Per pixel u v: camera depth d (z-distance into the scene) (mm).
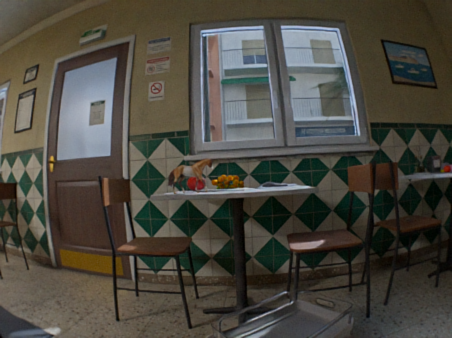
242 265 1292
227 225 1787
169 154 1852
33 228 1916
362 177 1259
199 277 1774
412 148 1713
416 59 1744
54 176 1926
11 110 2044
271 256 1748
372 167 1093
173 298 1523
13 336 639
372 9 1816
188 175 1123
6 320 740
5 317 762
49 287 1390
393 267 1098
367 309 1013
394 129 1737
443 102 1706
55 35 2059
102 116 1936
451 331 574
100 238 1857
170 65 1904
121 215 1851
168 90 1889
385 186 1225
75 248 1866
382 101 1759
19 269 1572
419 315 837
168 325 1151
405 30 1778
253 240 1766
